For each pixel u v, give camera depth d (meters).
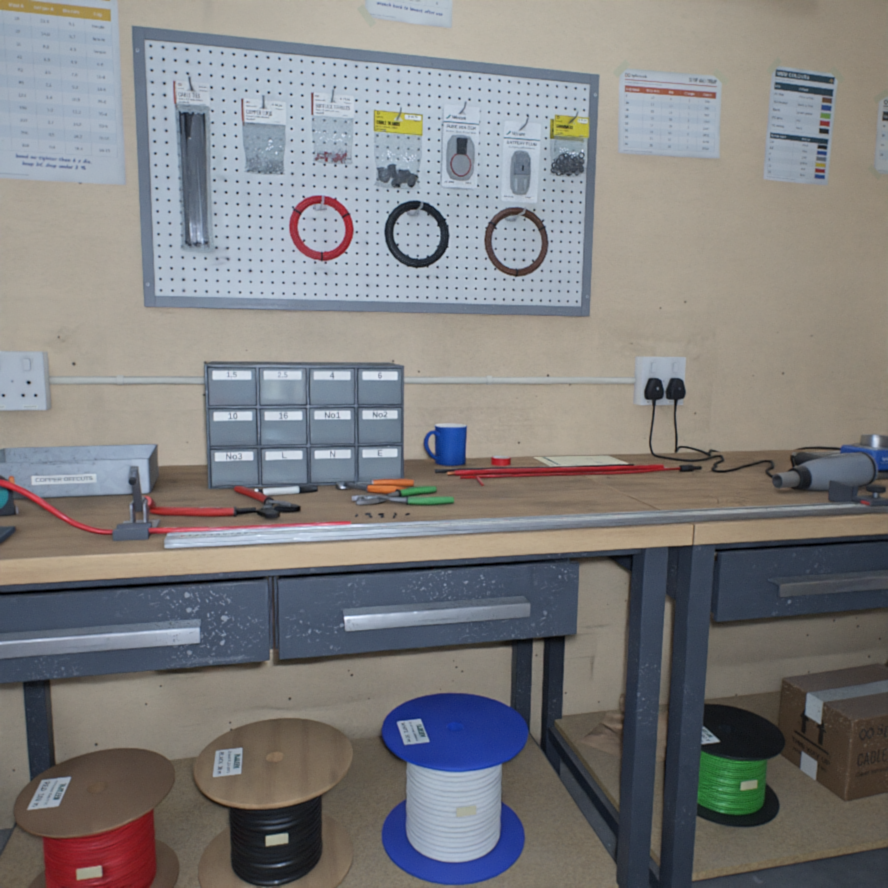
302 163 1.759
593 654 2.140
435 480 1.618
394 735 1.486
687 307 2.051
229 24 1.682
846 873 1.708
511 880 1.425
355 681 1.982
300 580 1.143
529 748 1.885
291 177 1.732
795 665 2.316
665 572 1.301
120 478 1.423
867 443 1.813
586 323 1.988
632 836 1.366
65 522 1.216
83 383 1.713
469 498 1.441
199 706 1.892
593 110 1.875
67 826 1.259
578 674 2.138
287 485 1.529
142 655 1.103
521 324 1.946
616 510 1.356
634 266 1.997
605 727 1.967
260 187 1.719
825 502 1.450
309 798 1.323
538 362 1.973
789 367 2.155
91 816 1.286
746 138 2.020
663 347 2.052
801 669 2.323
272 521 1.241
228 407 1.479
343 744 1.488
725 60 1.973
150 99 1.640
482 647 2.055
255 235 1.732
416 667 2.017
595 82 1.866
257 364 1.494
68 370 1.707
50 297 1.677
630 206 1.970
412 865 1.452
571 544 1.209
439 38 1.794
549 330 1.967
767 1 1.977
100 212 1.676
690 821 1.392
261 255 1.741
